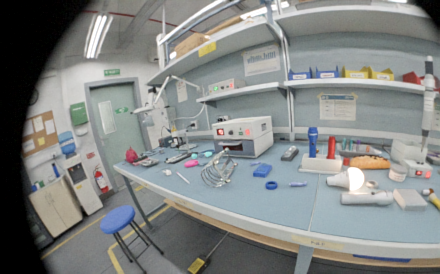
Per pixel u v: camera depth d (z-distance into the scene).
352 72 0.481
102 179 1.775
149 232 1.235
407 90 0.432
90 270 0.660
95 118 1.709
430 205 0.210
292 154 0.631
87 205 1.402
